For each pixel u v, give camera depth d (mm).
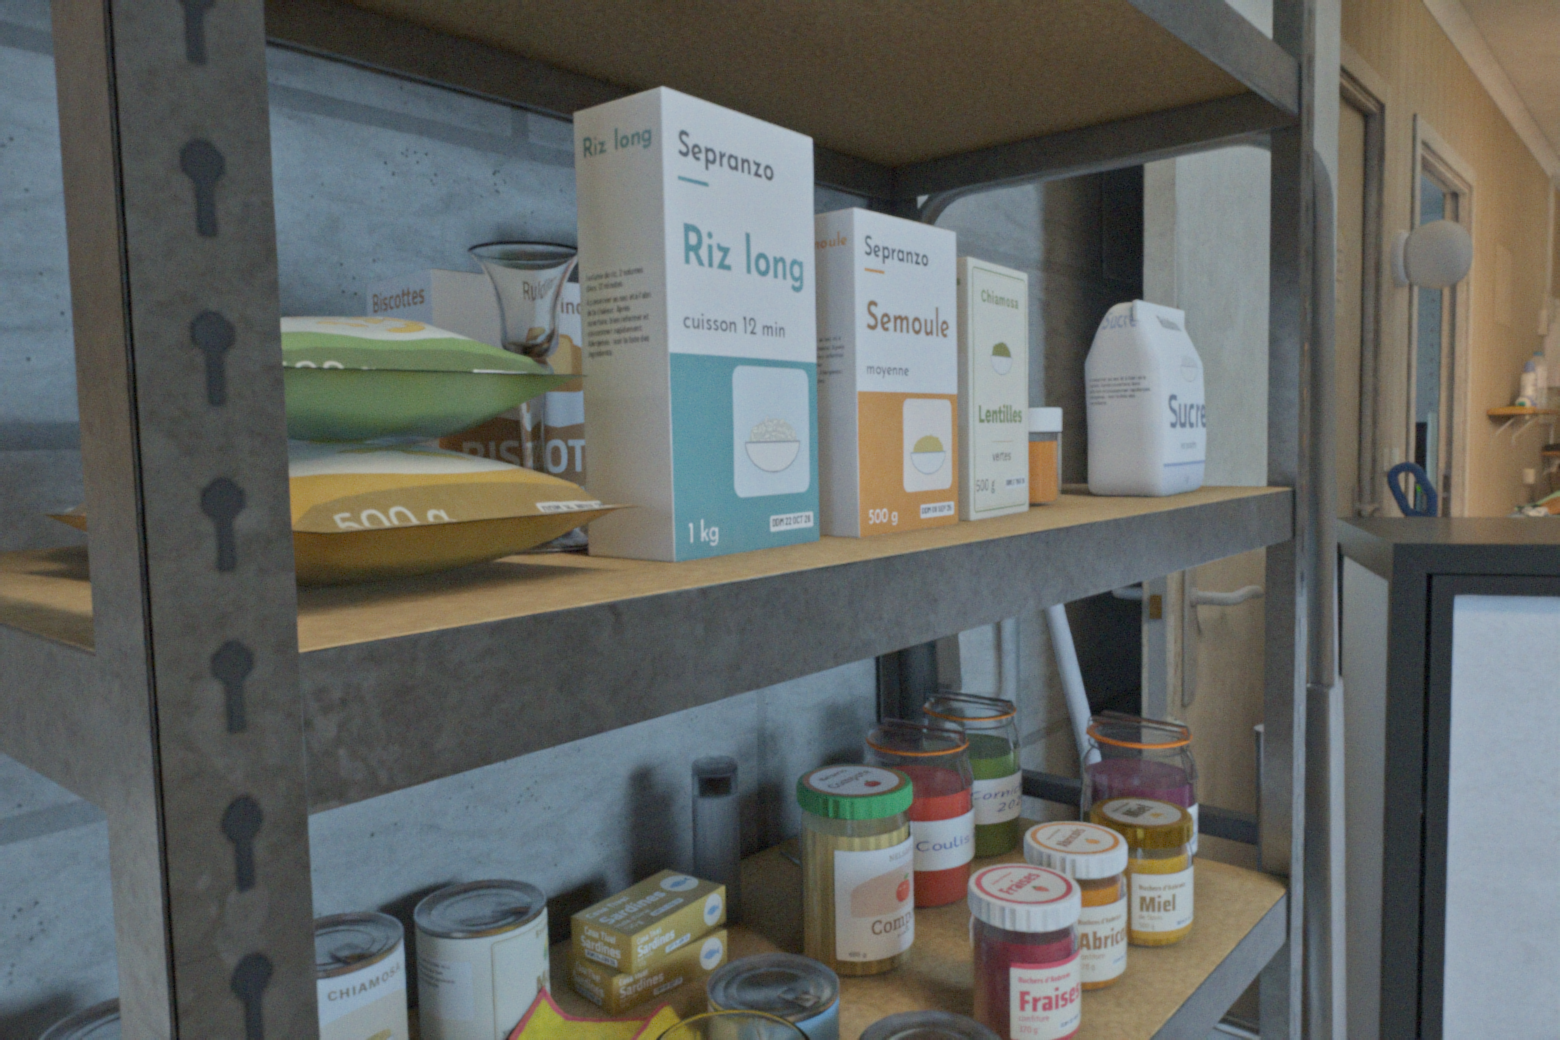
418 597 363
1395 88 2912
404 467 371
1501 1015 1136
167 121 241
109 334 243
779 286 496
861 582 448
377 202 734
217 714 253
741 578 396
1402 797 1131
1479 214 3946
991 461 650
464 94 783
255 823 260
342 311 718
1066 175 1050
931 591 488
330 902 726
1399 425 3079
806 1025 669
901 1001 757
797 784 818
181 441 245
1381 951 1163
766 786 1061
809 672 424
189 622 248
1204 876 958
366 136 727
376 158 733
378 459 374
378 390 367
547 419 609
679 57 809
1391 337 2971
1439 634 1108
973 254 1319
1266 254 1604
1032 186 1422
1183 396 825
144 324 239
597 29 751
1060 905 675
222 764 255
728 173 467
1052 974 675
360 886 742
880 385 548
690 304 450
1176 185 1302
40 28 587
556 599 351
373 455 379
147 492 240
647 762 938
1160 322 822
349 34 700
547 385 410
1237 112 928
